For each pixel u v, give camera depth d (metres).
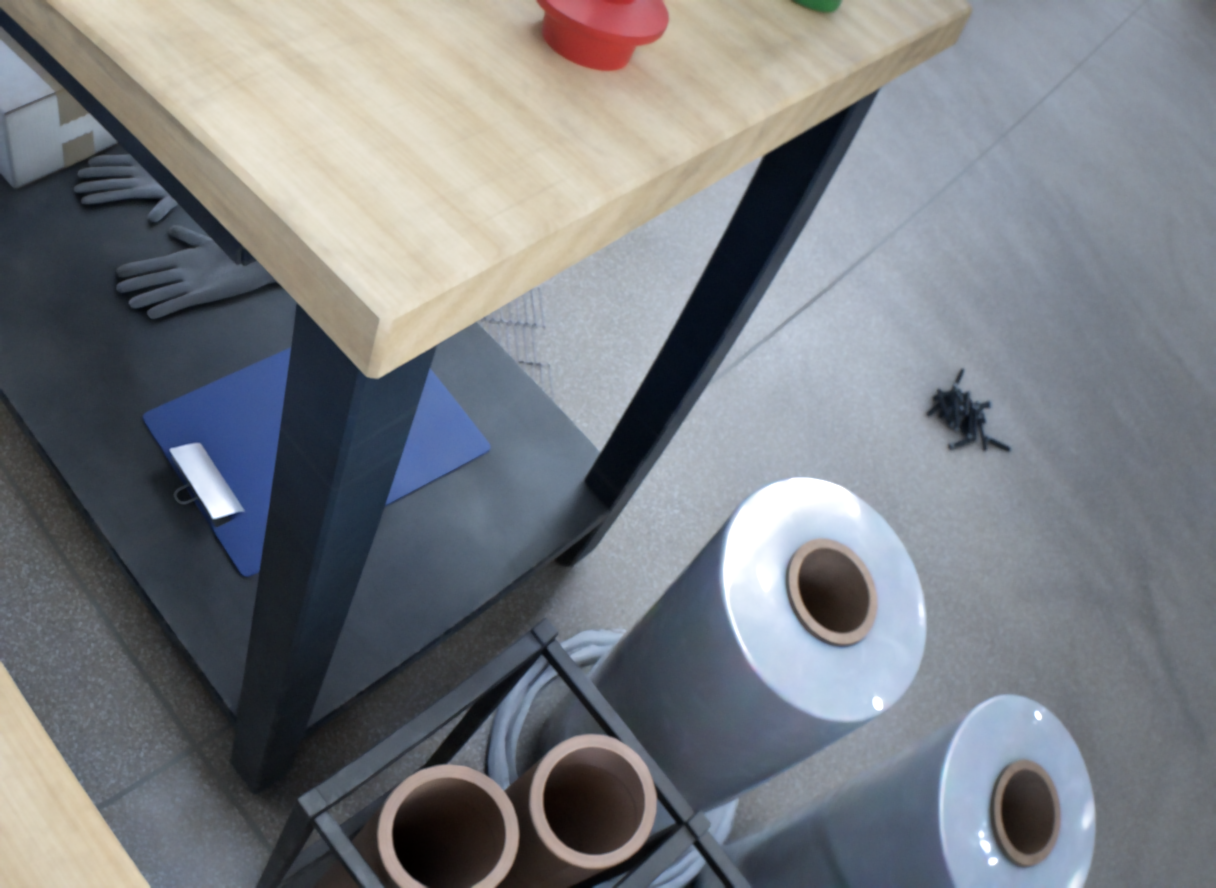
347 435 0.495
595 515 1.132
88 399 1.202
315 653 0.778
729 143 0.418
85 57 0.447
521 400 1.207
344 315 0.374
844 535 0.752
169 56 0.421
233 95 0.408
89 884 0.372
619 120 0.409
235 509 1.120
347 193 0.380
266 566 0.693
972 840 0.617
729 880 0.613
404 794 0.642
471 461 1.165
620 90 0.420
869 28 0.476
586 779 0.709
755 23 0.462
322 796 0.646
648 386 0.977
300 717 0.933
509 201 0.380
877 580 0.732
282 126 0.398
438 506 1.137
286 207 0.375
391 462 0.556
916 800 0.671
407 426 0.529
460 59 0.425
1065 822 0.614
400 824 0.778
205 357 1.232
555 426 1.190
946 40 0.528
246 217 0.399
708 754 0.810
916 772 0.692
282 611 0.712
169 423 1.183
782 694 0.687
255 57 0.421
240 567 1.097
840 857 0.767
